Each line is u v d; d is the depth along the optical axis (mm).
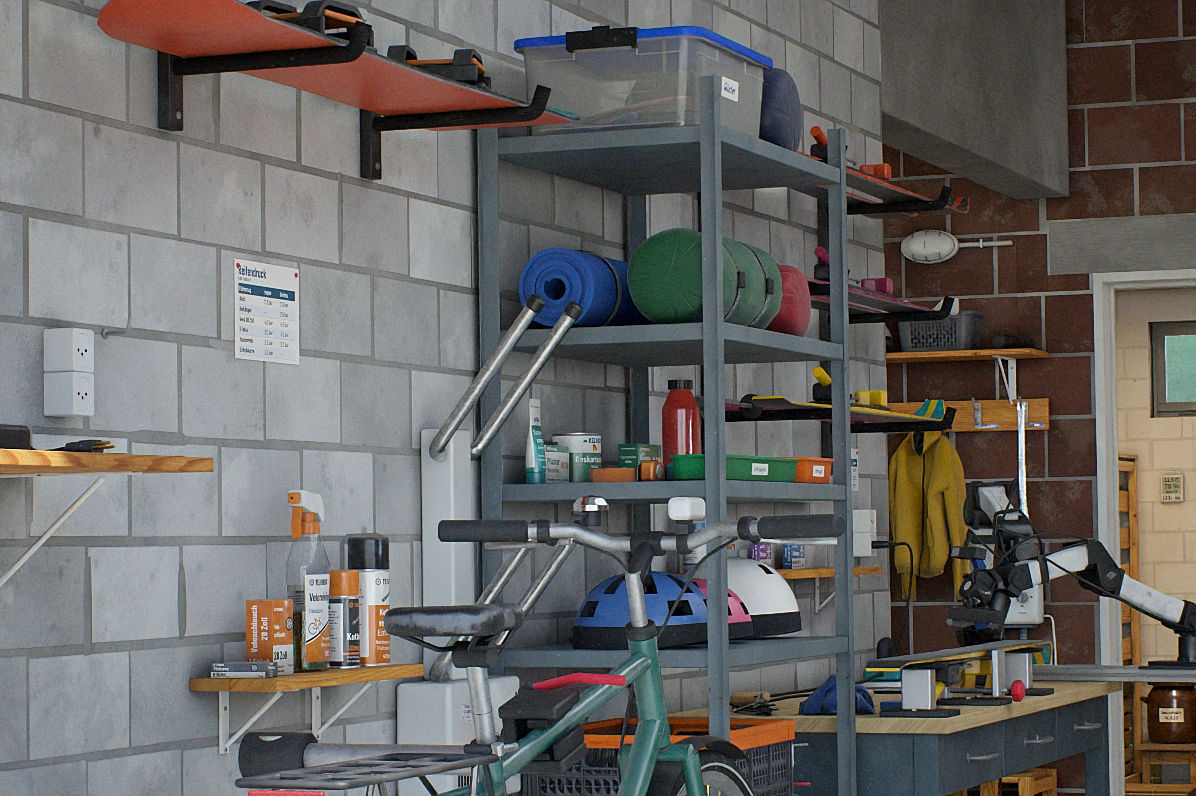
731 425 6658
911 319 7214
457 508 5125
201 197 4451
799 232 7161
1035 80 9490
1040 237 9930
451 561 5107
